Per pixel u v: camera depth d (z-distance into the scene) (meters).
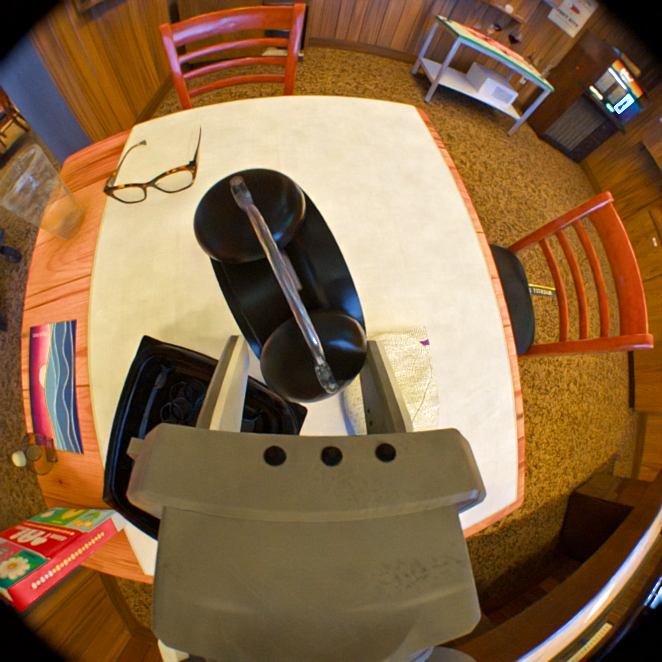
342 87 1.391
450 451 0.068
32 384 0.209
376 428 0.101
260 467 0.060
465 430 0.292
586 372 1.282
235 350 0.113
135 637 0.447
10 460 0.616
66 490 0.193
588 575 0.351
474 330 0.317
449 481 0.060
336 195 0.321
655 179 0.924
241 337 0.122
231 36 1.036
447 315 0.314
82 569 0.465
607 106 0.963
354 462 0.064
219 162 0.308
